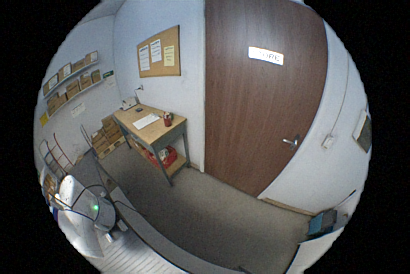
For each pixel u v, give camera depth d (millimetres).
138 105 1535
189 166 1656
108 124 1697
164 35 670
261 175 991
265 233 789
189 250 715
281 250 490
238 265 496
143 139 883
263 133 763
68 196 101
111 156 1756
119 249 183
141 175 1508
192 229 944
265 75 531
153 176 1517
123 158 1749
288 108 547
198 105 983
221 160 1227
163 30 629
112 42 1140
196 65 754
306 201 724
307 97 418
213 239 837
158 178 1497
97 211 220
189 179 1511
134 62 1145
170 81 1001
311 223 547
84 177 455
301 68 349
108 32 844
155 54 863
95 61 966
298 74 385
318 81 306
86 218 126
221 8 337
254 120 755
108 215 271
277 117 630
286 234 666
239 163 1088
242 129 860
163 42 728
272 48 393
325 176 480
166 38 686
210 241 817
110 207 319
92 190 404
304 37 196
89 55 756
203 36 557
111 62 1458
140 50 927
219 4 313
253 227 898
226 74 679
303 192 721
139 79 1291
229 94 760
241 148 970
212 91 825
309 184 640
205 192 1351
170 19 536
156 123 1079
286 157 723
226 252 679
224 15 377
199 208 1170
